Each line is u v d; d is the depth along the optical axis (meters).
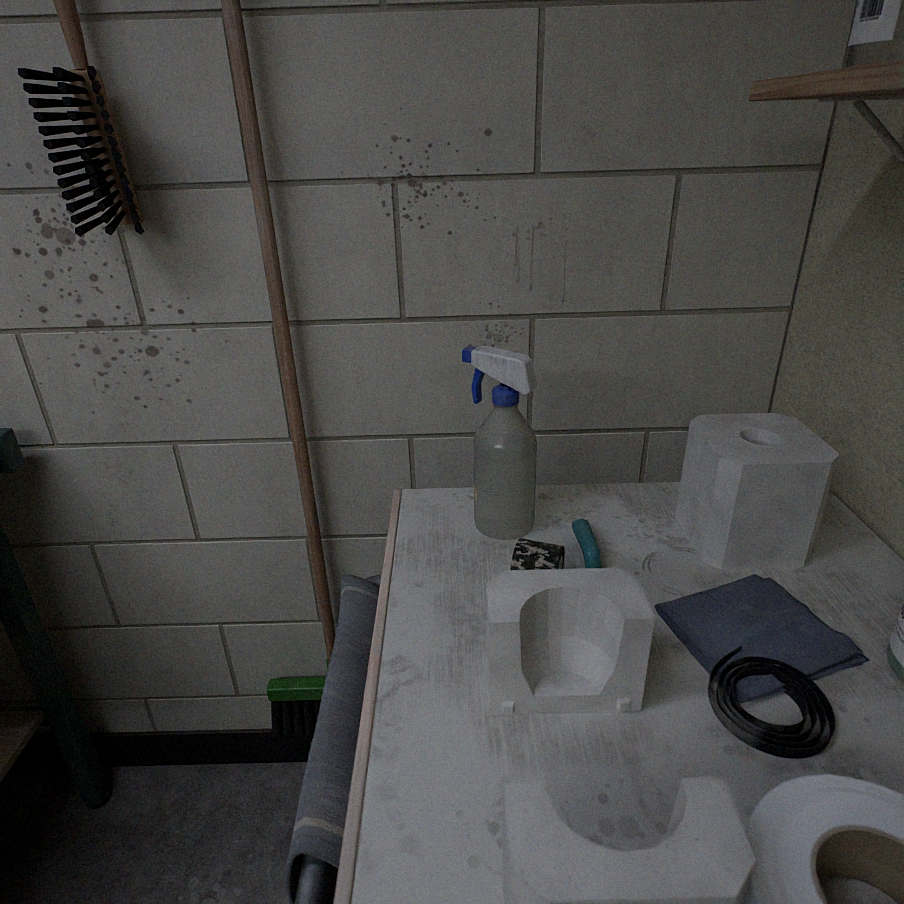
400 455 1.087
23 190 0.894
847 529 0.799
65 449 1.077
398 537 0.810
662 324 0.986
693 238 0.928
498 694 0.551
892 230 0.752
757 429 0.749
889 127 0.752
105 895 1.187
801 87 0.577
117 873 1.222
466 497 0.892
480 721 0.557
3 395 1.031
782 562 0.731
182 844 1.269
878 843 0.412
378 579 0.837
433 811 0.485
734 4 0.799
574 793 0.495
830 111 0.854
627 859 0.347
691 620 0.649
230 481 1.107
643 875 0.339
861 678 0.588
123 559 1.181
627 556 0.762
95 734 1.389
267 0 0.794
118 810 1.336
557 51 0.821
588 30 0.811
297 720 1.306
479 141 0.868
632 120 0.858
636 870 0.341
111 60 0.822
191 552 1.175
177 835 1.285
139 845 1.269
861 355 0.816
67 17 0.762
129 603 1.229
